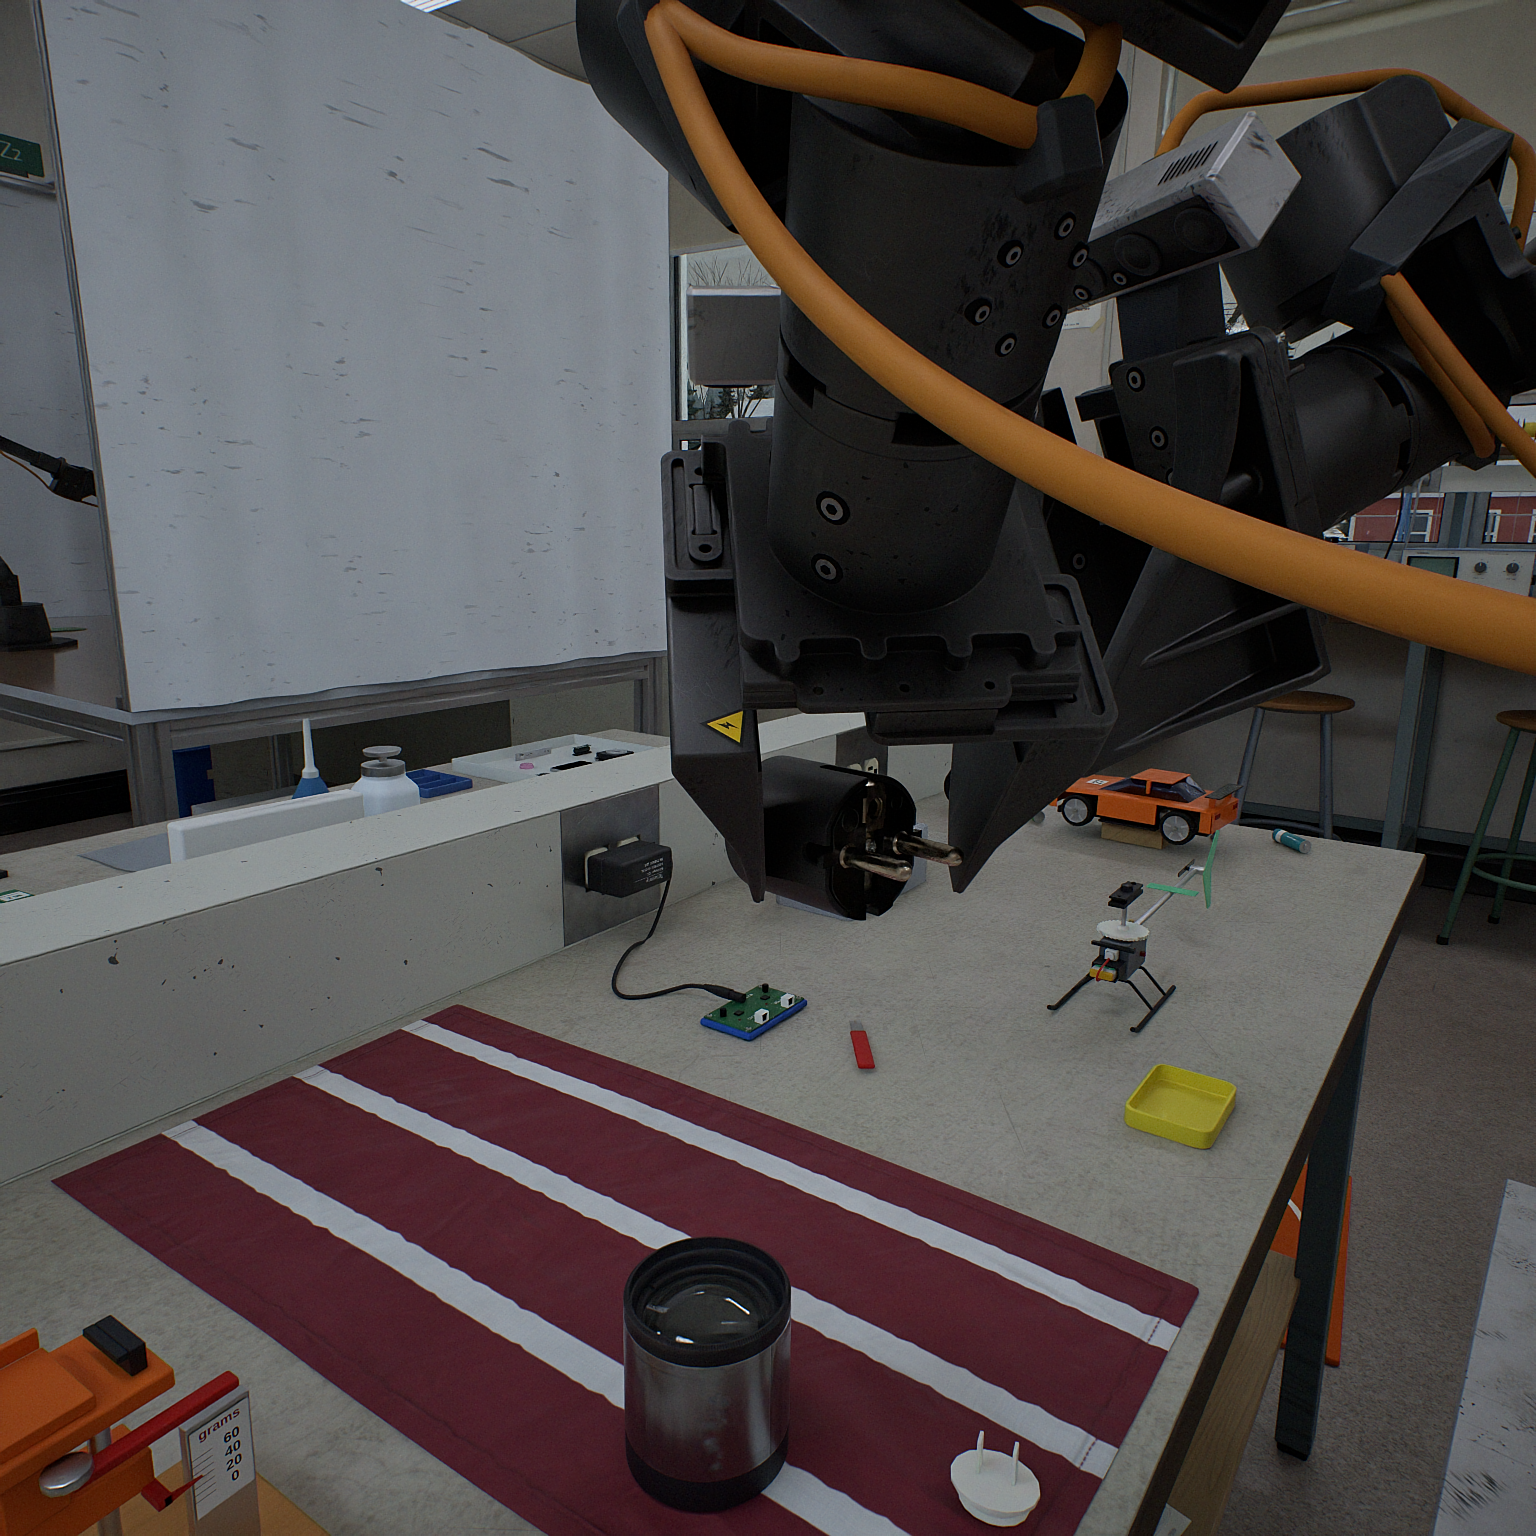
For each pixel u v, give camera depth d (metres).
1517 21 3.146
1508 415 0.326
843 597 0.258
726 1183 0.594
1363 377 0.357
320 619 1.714
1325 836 3.135
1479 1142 2.073
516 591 2.004
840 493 0.235
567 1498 0.405
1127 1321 0.497
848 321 0.144
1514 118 3.179
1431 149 0.360
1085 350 3.862
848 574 0.252
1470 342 0.369
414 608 1.831
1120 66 3.647
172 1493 0.334
